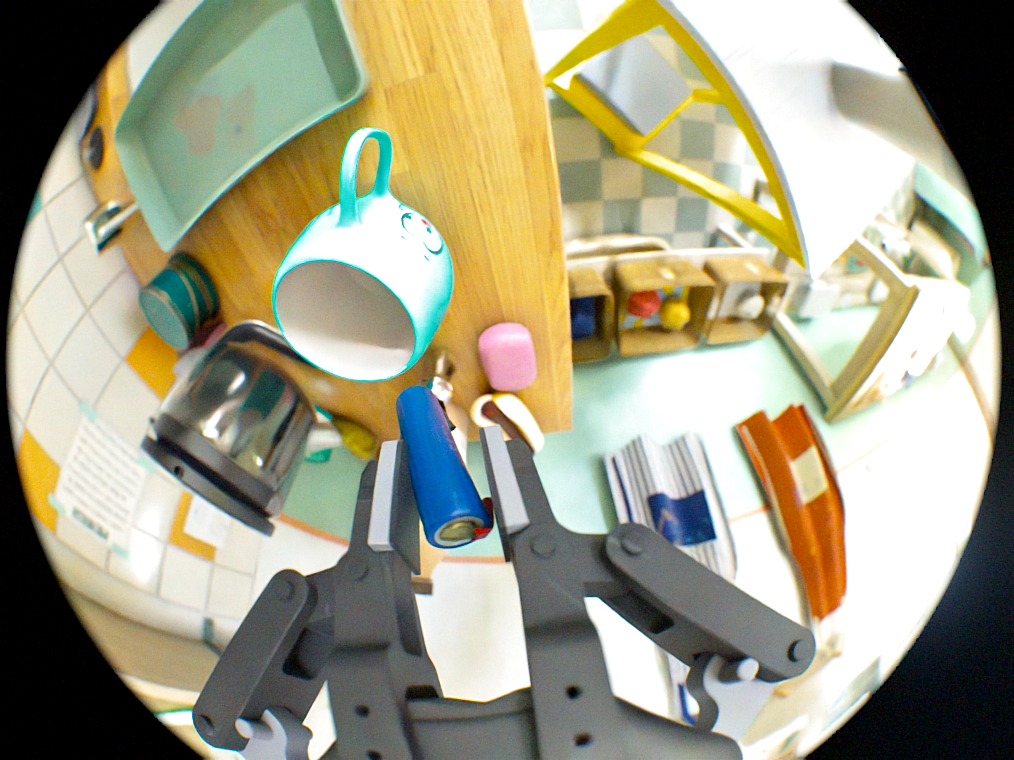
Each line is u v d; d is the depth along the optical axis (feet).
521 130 0.546
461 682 1.448
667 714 0.889
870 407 1.880
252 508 0.556
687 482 2.149
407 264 0.489
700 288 2.771
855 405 1.752
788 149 0.460
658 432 2.729
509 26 0.353
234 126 0.402
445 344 1.051
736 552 1.647
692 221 3.319
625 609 0.166
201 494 0.404
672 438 2.643
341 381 1.212
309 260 0.412
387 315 0.783
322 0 0.217
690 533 1.902
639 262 2.921
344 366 0.655
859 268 2.300
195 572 0.707
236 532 1.109
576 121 2.540
